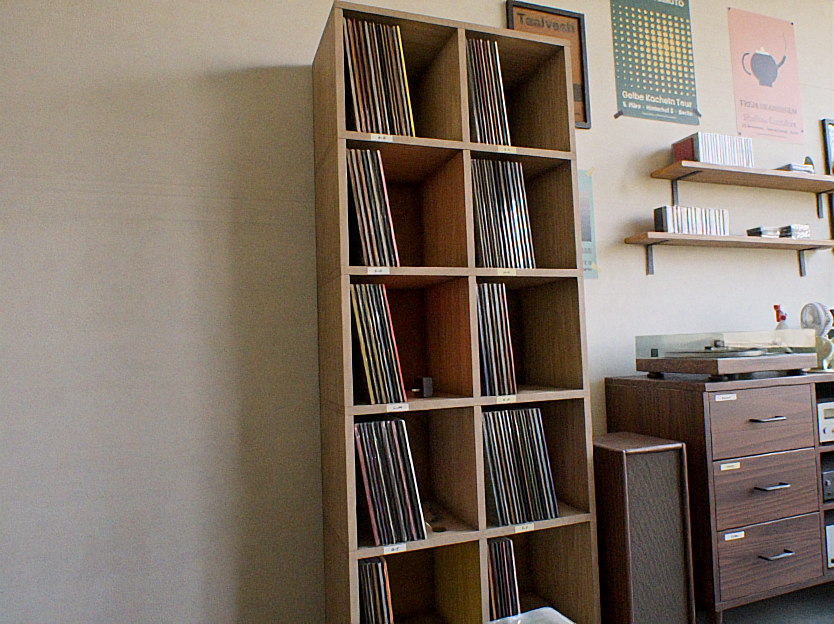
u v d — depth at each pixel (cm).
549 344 184.5
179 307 166.1
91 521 154.5
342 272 146.0
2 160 153.6
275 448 172.2
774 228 235.1
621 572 161.7
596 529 165.8
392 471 147.8
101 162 161.9
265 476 170.6
